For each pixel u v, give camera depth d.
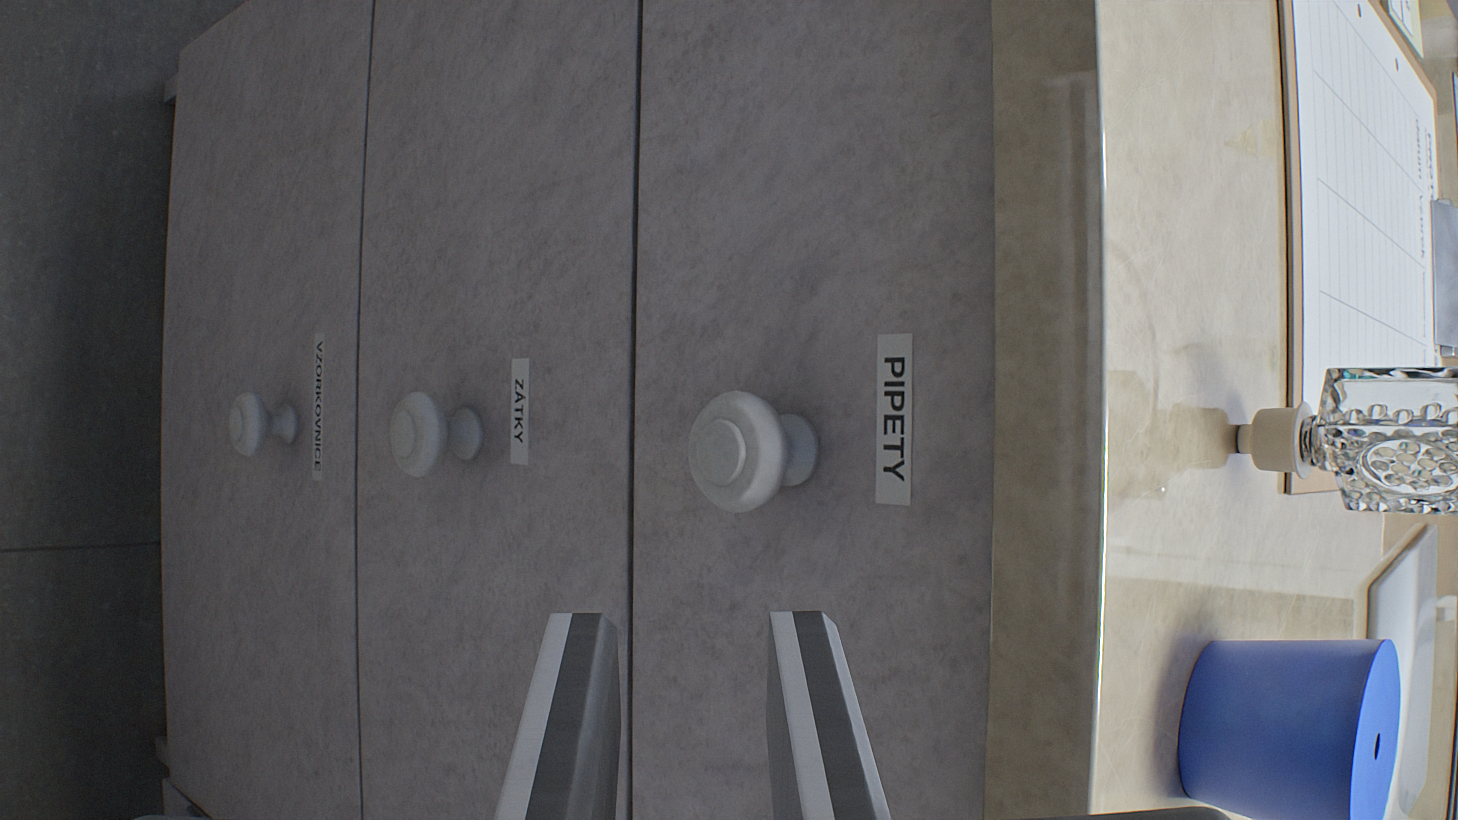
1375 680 0.254
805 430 0.325
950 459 0.293
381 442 0.511
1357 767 0.244
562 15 0.419
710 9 0.361
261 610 0.615
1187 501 0.278
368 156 0.529
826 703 0.123
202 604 0.687
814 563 0.326
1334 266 0.381
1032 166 0.255
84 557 0.792
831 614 0.321
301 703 0.576
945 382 0.295
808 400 0.329
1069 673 0.246
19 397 0.757
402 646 0.496
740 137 0.350
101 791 0.792
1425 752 0.544
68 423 0.784
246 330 0.635
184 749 0.720
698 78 0.365
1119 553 0.247
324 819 0.558
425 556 0.481
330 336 0.553
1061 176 0.250
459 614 0.461
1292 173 0.346
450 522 0.467
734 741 0.347
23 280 0.759
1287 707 0.258
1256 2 0.333
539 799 0.104
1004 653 0.258
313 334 0.567
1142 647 0.258
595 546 0.397
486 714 0.446
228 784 0.659
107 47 0.800
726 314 0.353
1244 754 0.263
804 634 0.140
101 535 0.802
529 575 0.426
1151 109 0.264
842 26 0.322
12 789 0.742
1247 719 0.264
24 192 0.758
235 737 0.648
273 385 0.604
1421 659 0.518
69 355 0.785
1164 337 0.267
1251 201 0.320
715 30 0.359
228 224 0.663
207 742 0.685
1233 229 0.307
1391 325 0.458
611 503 0.391
